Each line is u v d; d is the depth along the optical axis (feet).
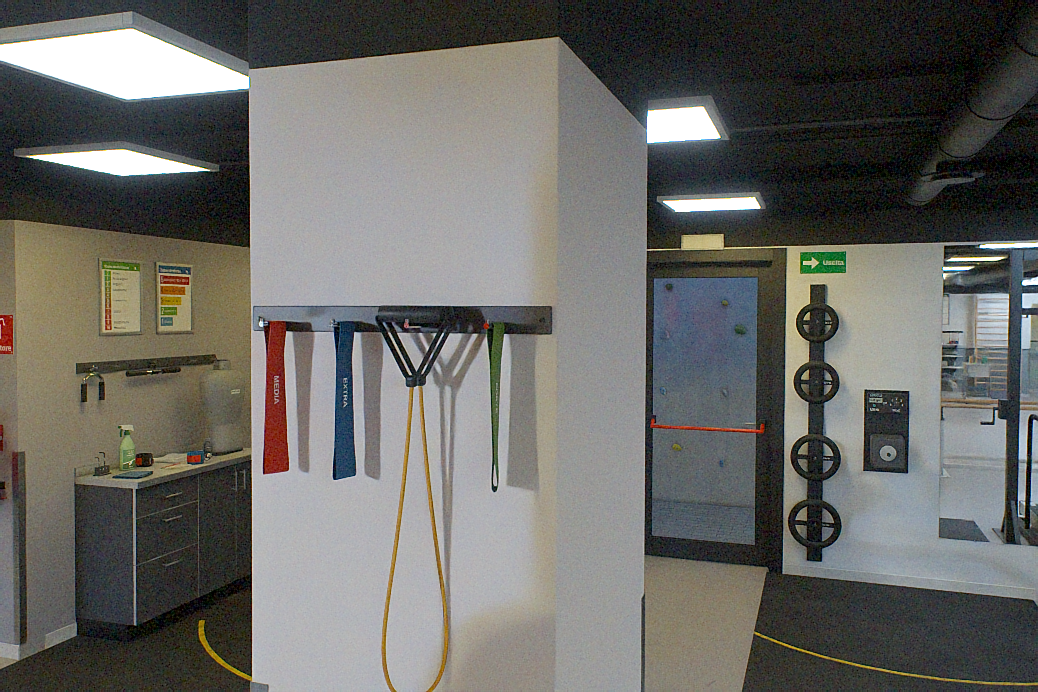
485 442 5.044
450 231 5.079
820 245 19.395
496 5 4.943
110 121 14.149
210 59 7.534
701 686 13.864
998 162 17.681
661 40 9.818
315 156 5.367
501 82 4.946
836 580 19.364
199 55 7.420
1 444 14.921
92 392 16.288
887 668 14.592
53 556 15.531
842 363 19.314
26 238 14.912
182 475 16.503
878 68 10.936
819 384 19.196
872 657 15.050
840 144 15.801
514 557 5.005
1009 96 8.714
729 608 17.524
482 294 5.023
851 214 19.163
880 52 10.272
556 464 4.906
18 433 14.818
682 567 20.326
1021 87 8.358
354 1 5.245
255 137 5.509
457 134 5.046
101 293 16.408
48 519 15.417
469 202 5.034
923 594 18.450
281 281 5.476
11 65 7.781
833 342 19.363
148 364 17.559
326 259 5.363
